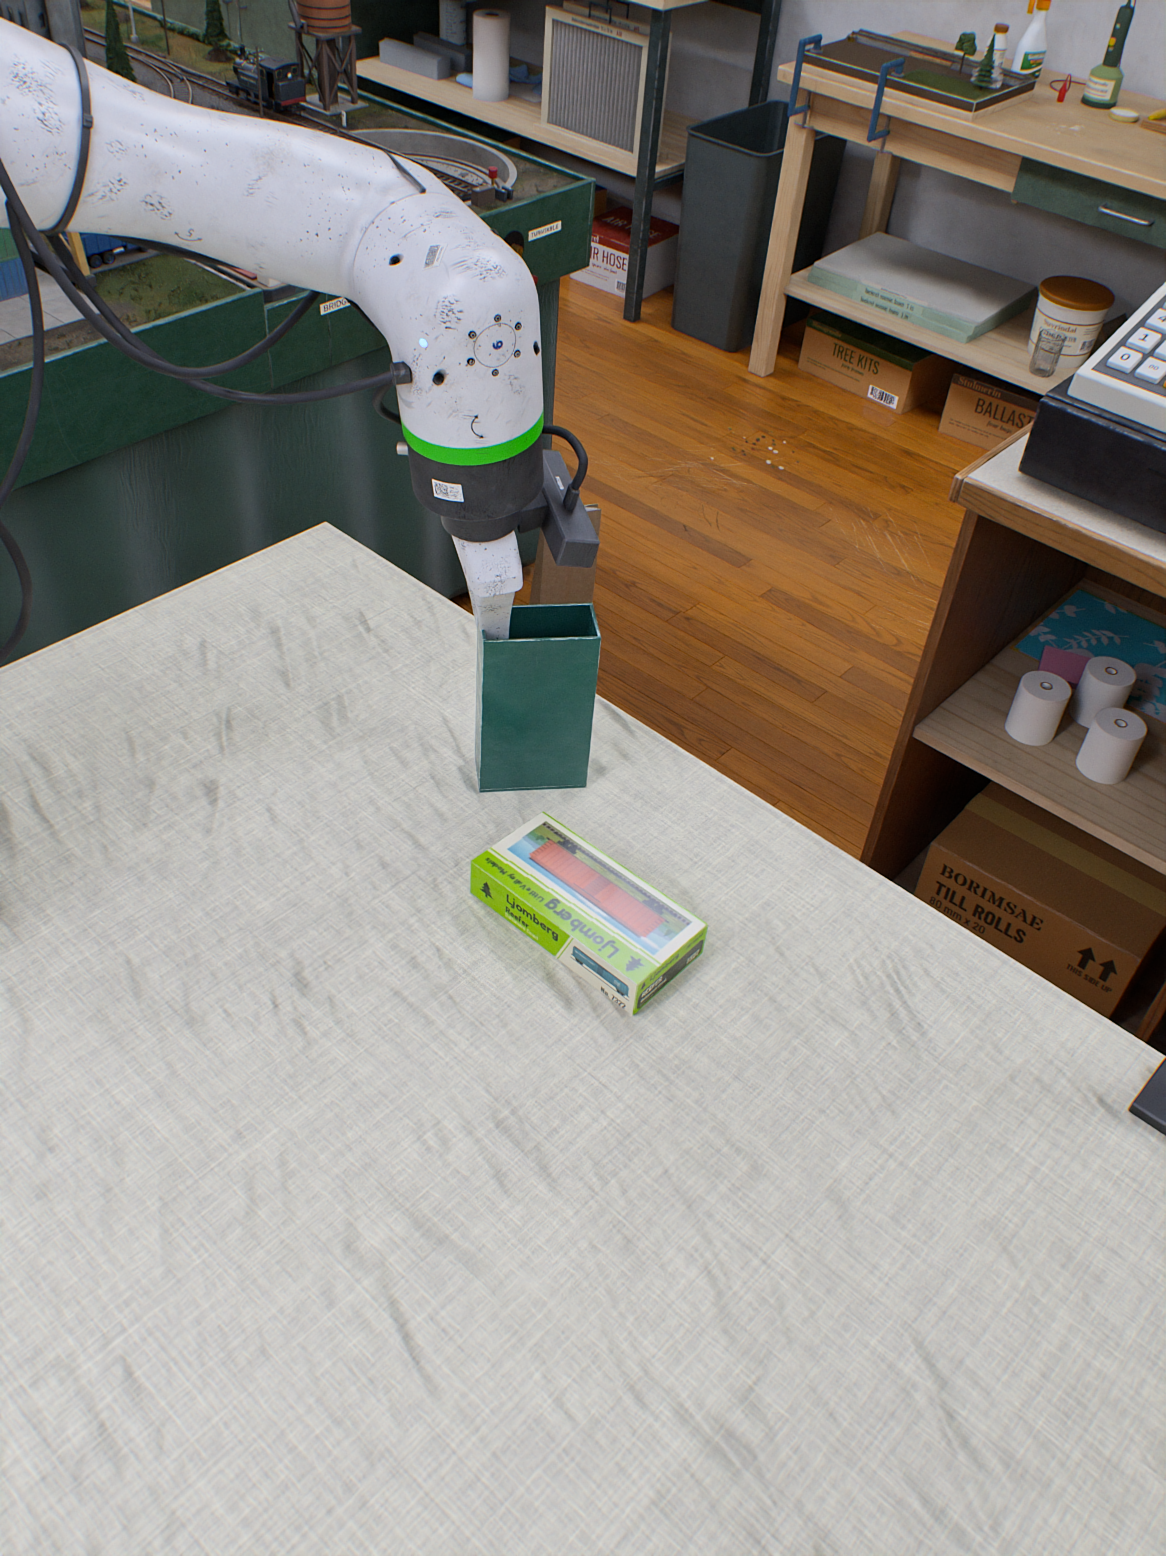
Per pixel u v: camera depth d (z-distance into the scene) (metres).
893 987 1.073
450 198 0.927
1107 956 1.932
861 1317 0.869
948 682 1.902
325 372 2.192
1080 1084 1.016
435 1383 0.819
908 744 1.903
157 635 1.342
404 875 1.126
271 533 2.331
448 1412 0.807
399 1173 0.922
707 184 3.670
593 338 3.923
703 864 1.159
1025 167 3.034
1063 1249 0.914
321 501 2.328
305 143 0.902
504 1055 1.000
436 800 1.195
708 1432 0.809
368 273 0.913
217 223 0.883
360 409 2.329
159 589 2.187
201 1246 0.874
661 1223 0.908
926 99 3.088
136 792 1.177
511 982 1.050
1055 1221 0.929
